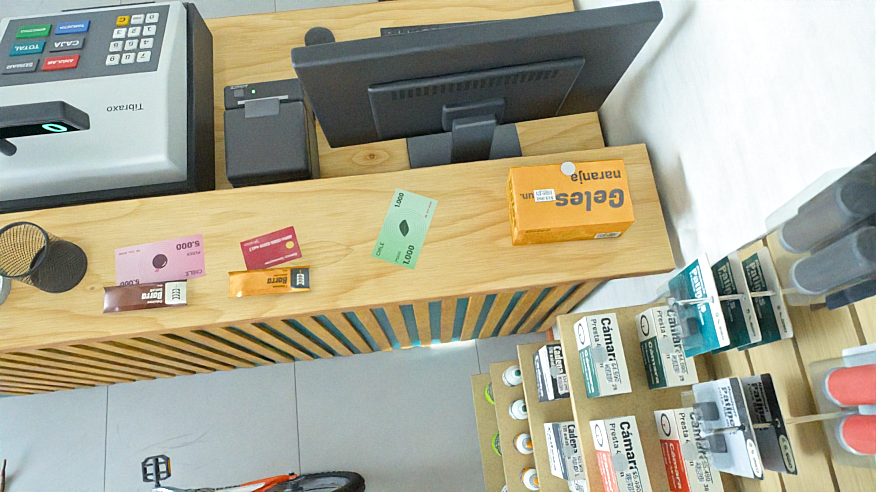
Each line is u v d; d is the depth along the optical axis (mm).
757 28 661
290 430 1885
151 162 944
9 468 1845
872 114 514
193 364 1668
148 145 944
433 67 814
